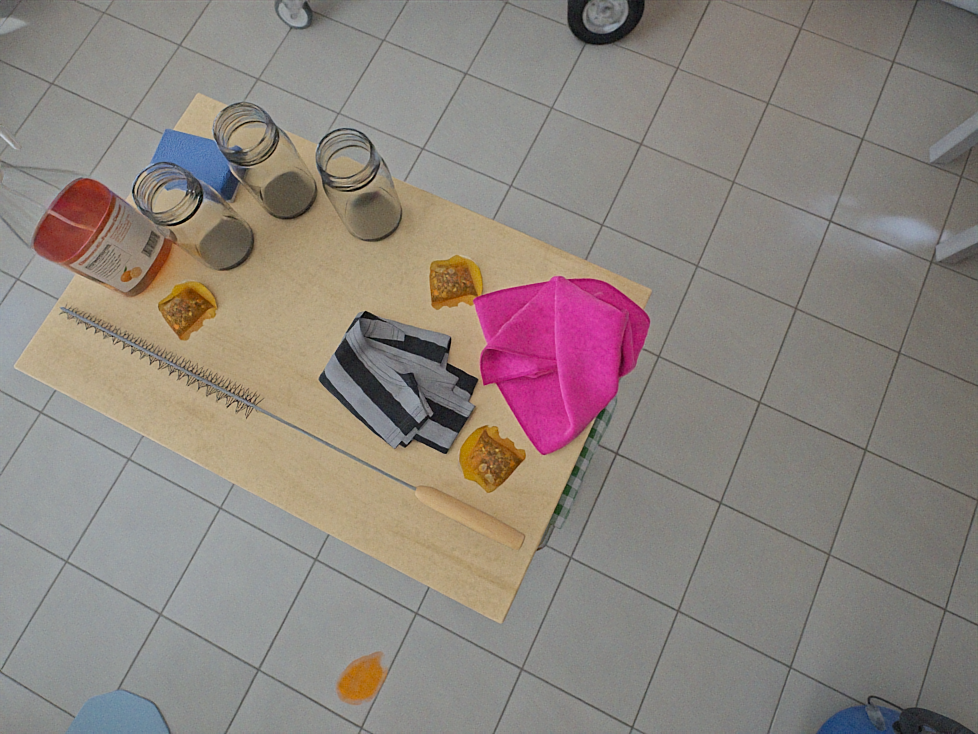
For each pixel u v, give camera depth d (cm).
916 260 157.5
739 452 147.5
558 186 164.7
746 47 173.4
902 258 157.8
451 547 57.5
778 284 156.9
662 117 168.8
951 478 144.8
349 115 171.2
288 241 65.1
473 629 139.5
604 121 168.9
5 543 146.2
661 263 158.9
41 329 63.4
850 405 149.3
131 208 57.5
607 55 173.8
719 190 163.3
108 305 63.9
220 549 144.8
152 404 61.3
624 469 147.0
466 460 59.2
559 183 164.9
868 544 141.8
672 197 163.2
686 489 145.6
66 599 143.0
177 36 178.7
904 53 171.8
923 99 168.3
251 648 139.5
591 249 160.4
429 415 58.8
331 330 62.7
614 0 159.3
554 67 173.4
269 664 138.7
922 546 141.4
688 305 156.1
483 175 165.9
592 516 144.7
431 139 168.9
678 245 160.0
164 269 64.7
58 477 149.6
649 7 177.3
